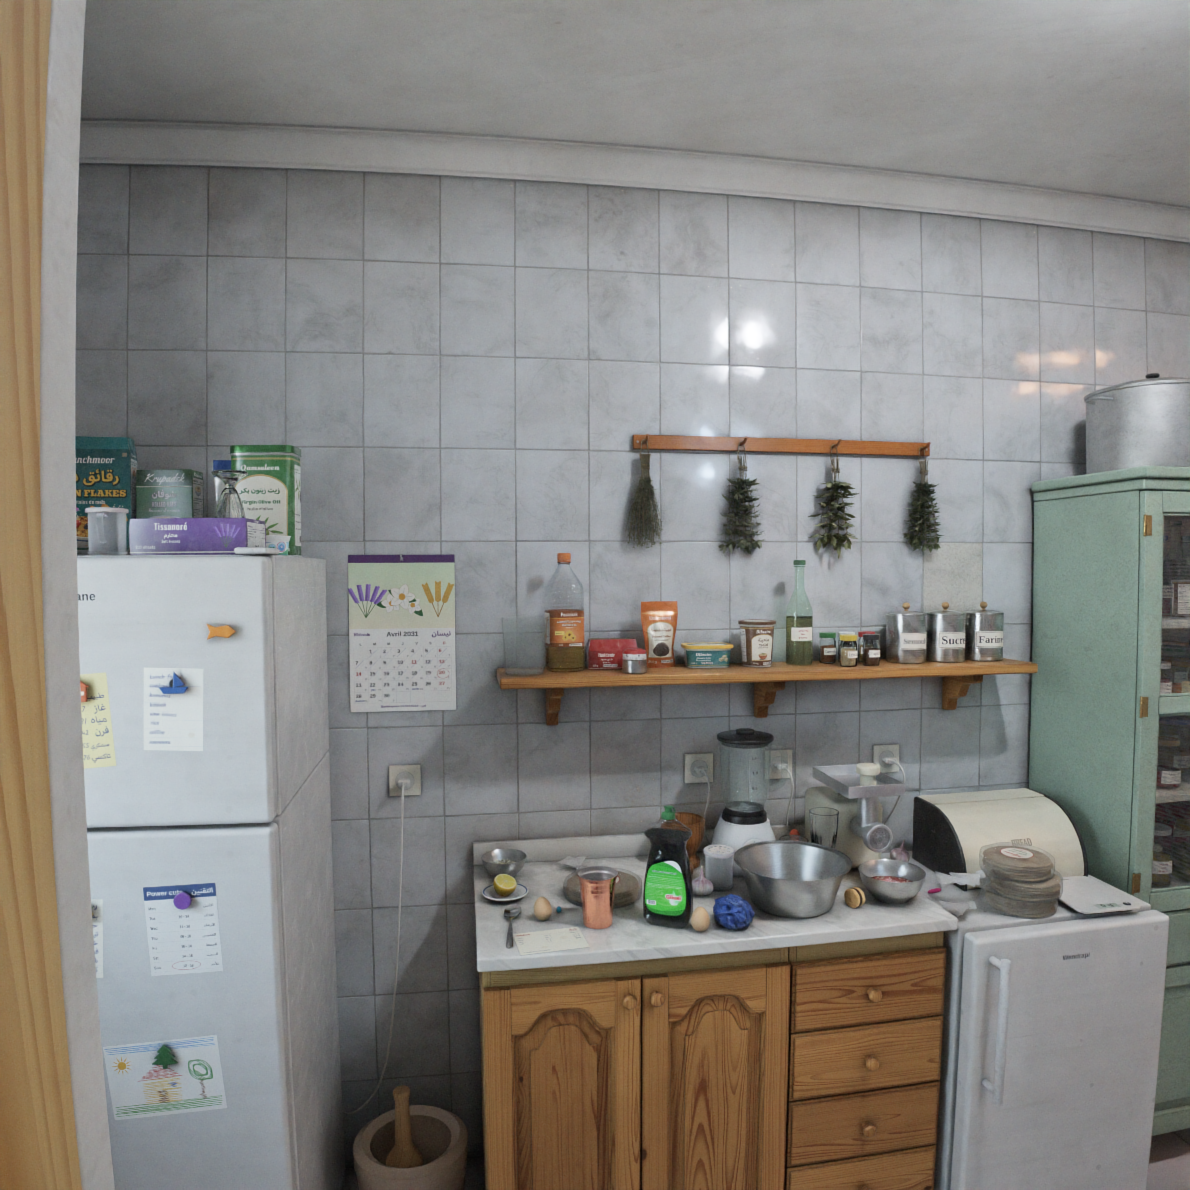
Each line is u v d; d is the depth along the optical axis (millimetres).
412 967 2248
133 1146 1471
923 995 1883
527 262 2234
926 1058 1891
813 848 2068
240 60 1772
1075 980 1865
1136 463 2171
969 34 1686
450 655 2234
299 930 1702
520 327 2237
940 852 2203
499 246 2221
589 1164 1771
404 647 2214
